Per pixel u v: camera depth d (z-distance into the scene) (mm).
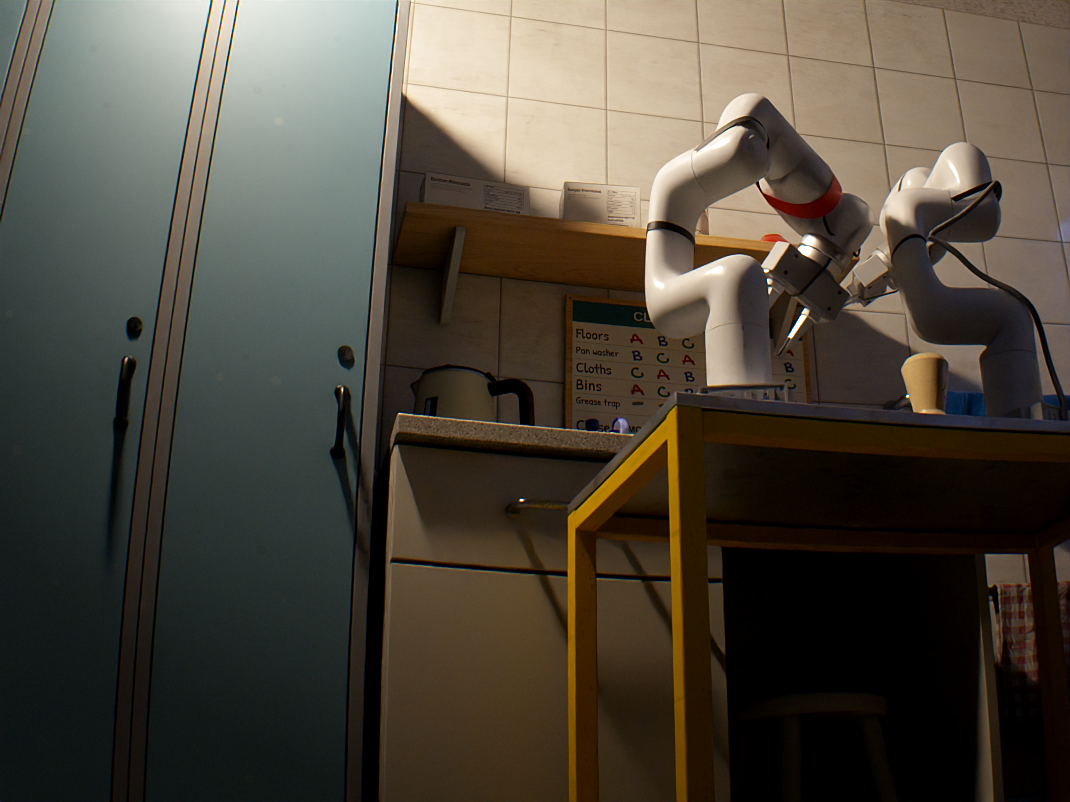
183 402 1834
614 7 3039
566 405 2463
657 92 2936
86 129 2037
